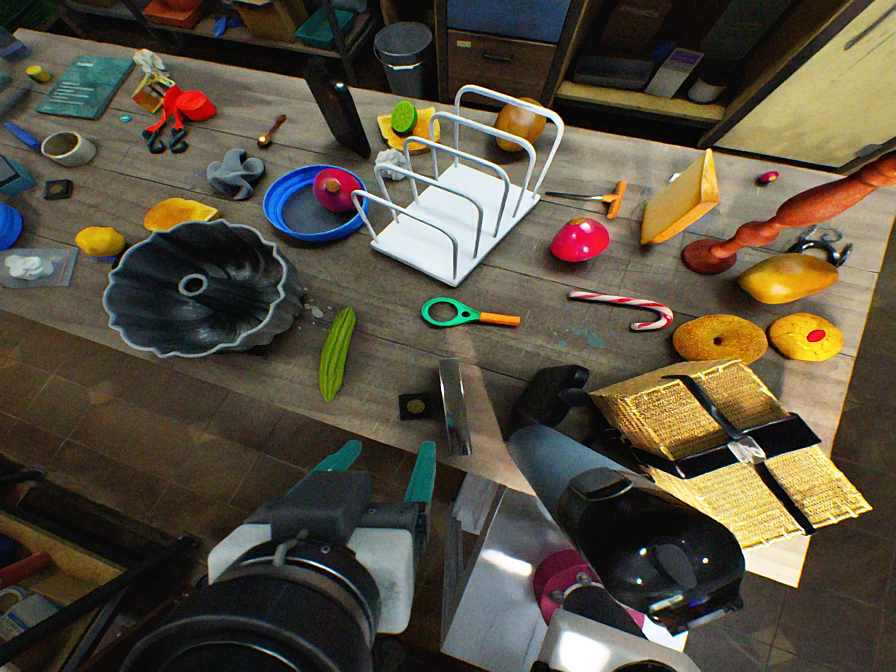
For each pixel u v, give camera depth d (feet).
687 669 1.082
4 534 3.057
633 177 1.525
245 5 4.175
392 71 4.369
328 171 1.365
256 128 1.778
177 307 1.465
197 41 5.606
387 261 1.513
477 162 1.020
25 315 1.590
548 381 1.059
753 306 1.333
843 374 1.242
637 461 1.119
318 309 1.478
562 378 0.944
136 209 1.701
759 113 3.343
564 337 1.360
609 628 1.183
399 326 1.428
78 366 4.220
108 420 4.003
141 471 3.814
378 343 1.416
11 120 1.942
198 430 3.885
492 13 3.184
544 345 1.358
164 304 1.423
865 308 1.297
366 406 1.351
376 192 1.614
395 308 1.451
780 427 0.919
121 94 1.925
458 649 1.615
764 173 1.478
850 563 3.080
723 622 3.041
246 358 1.446
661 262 1.410
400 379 1.369
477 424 1.296
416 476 0.598
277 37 4.481
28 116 1.939
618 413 1.104
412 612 3.252
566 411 0.885
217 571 0.352
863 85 2.864
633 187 1.511
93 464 3.879
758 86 3.141
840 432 3.362
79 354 4.262
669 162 1.530
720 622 3.043
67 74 1.972
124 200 1.722
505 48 3.470
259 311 1.434
